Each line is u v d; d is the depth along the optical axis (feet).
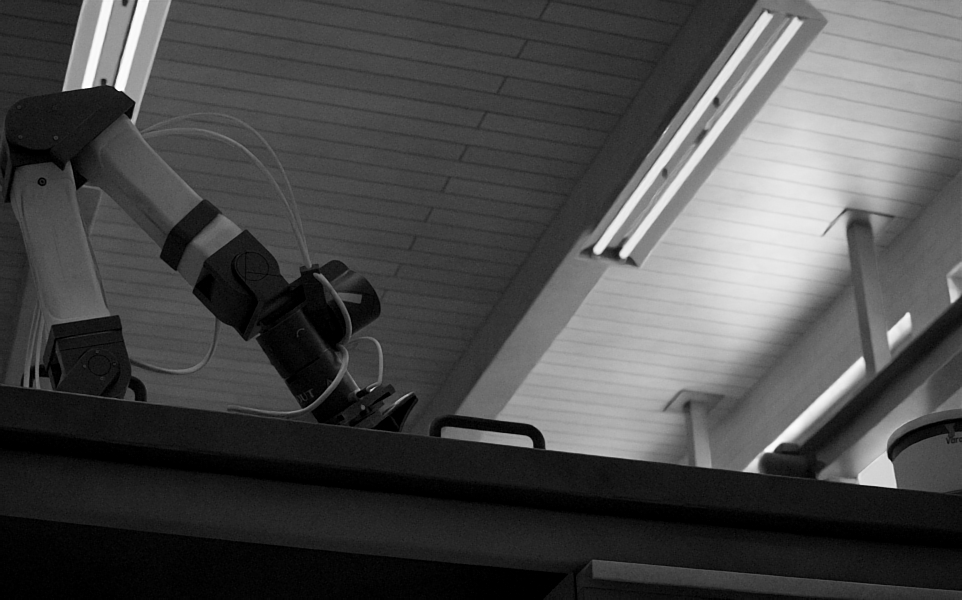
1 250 24.205
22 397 4.771
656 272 25.142
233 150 22.352
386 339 26.603
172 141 22.146
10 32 20.189
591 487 5.177
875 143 22.535
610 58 20.944
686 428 28.431
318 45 20.600
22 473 4.775
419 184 23.117
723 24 19.275
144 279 24.962
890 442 6.090
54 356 5.629
